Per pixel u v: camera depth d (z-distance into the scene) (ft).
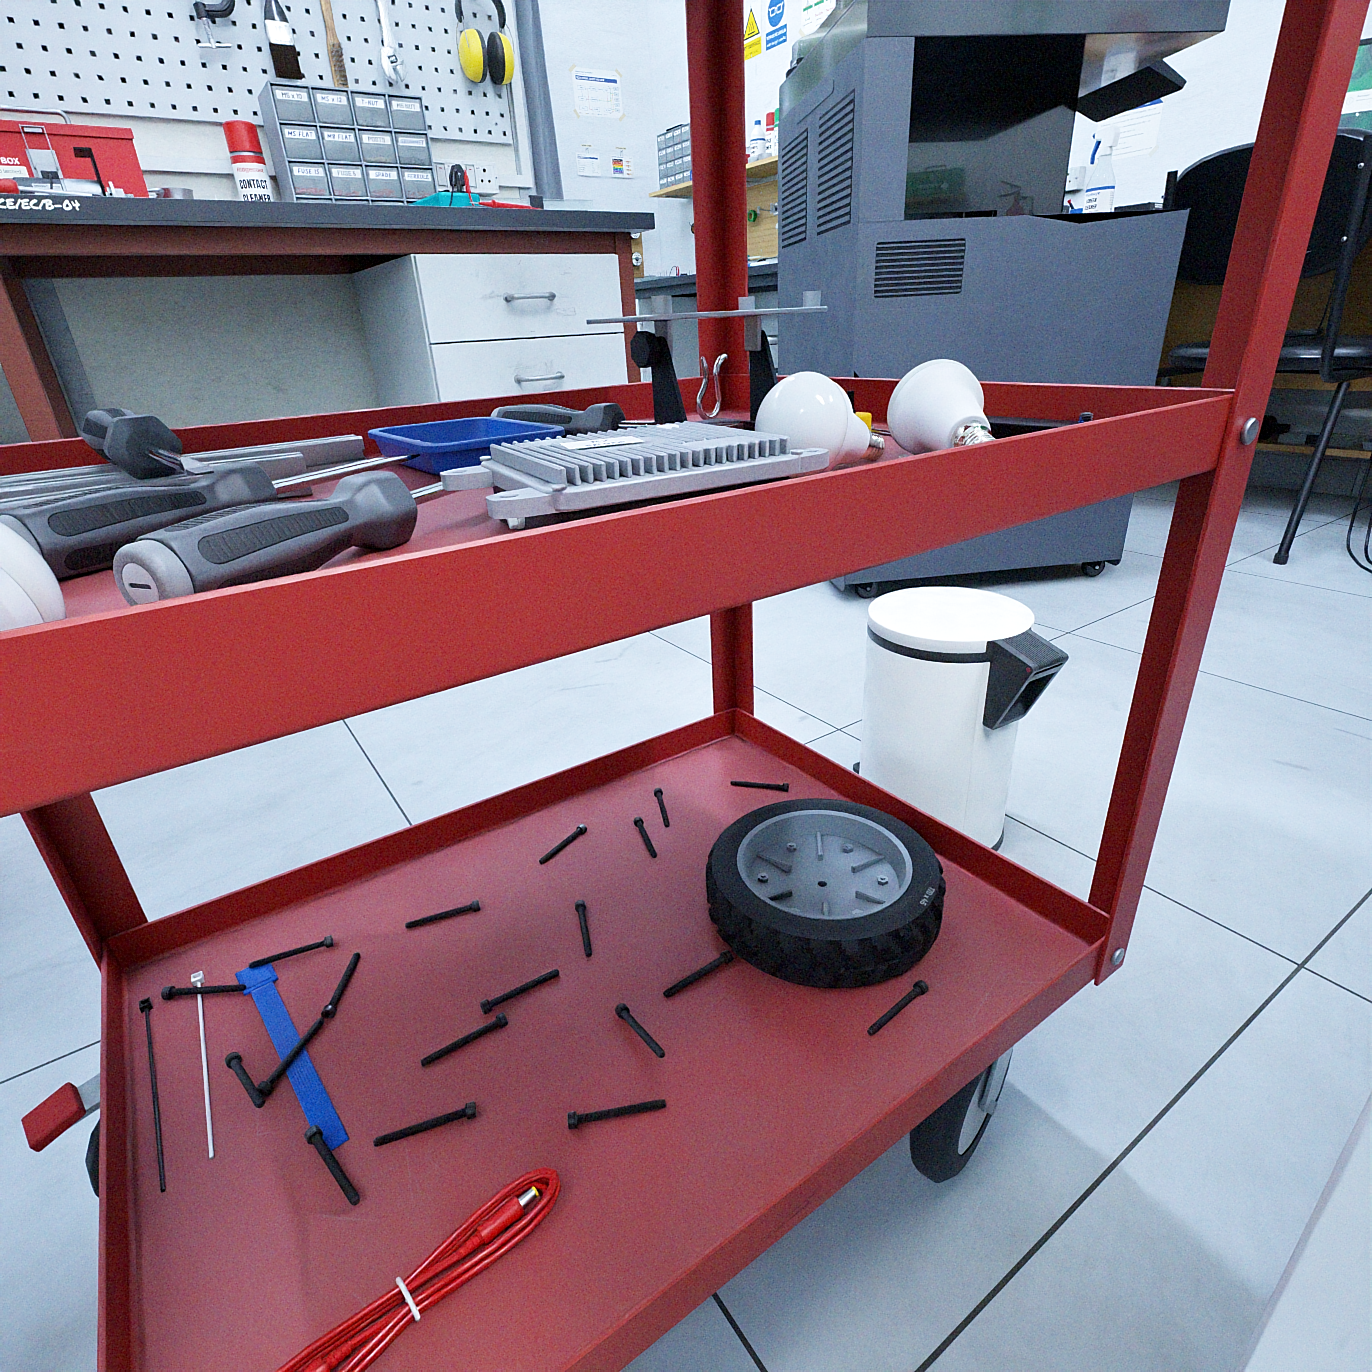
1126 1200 1.768
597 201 14.444
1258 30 7.209
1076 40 4.294
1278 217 1.046
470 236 4.900
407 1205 1.287
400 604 0.551
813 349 5.481
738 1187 1.287
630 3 13.648
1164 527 6.897
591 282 5.370
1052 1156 1.867
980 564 5.434
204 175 5.453
